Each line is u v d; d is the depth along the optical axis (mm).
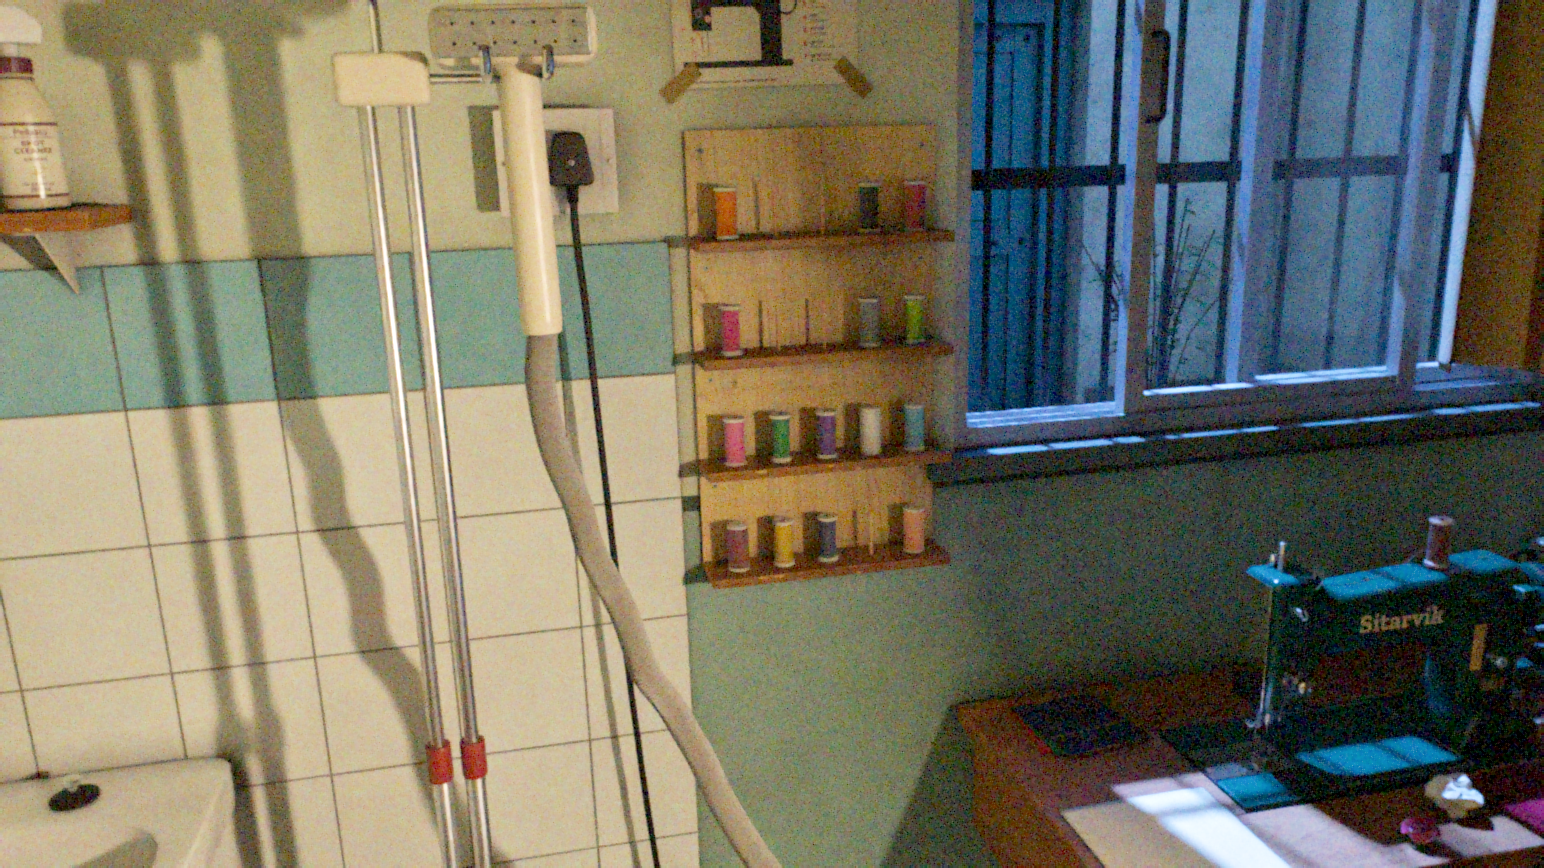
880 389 1395
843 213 1332
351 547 1297
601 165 1221
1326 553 1613
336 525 1288
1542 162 1415
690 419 1359
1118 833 1219
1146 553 1546
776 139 1294
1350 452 1581
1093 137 3235
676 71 1258
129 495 1231
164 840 1155
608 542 1364
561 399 1311
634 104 1258
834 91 1303
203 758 1309
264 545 1275
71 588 1241
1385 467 1600
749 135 1286
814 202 1321
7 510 1207
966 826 1588
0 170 1059
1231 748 1382
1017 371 3510
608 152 1220
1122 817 1248
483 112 1225
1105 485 1507
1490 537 1673
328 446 1265
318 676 1326
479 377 1284
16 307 1163
